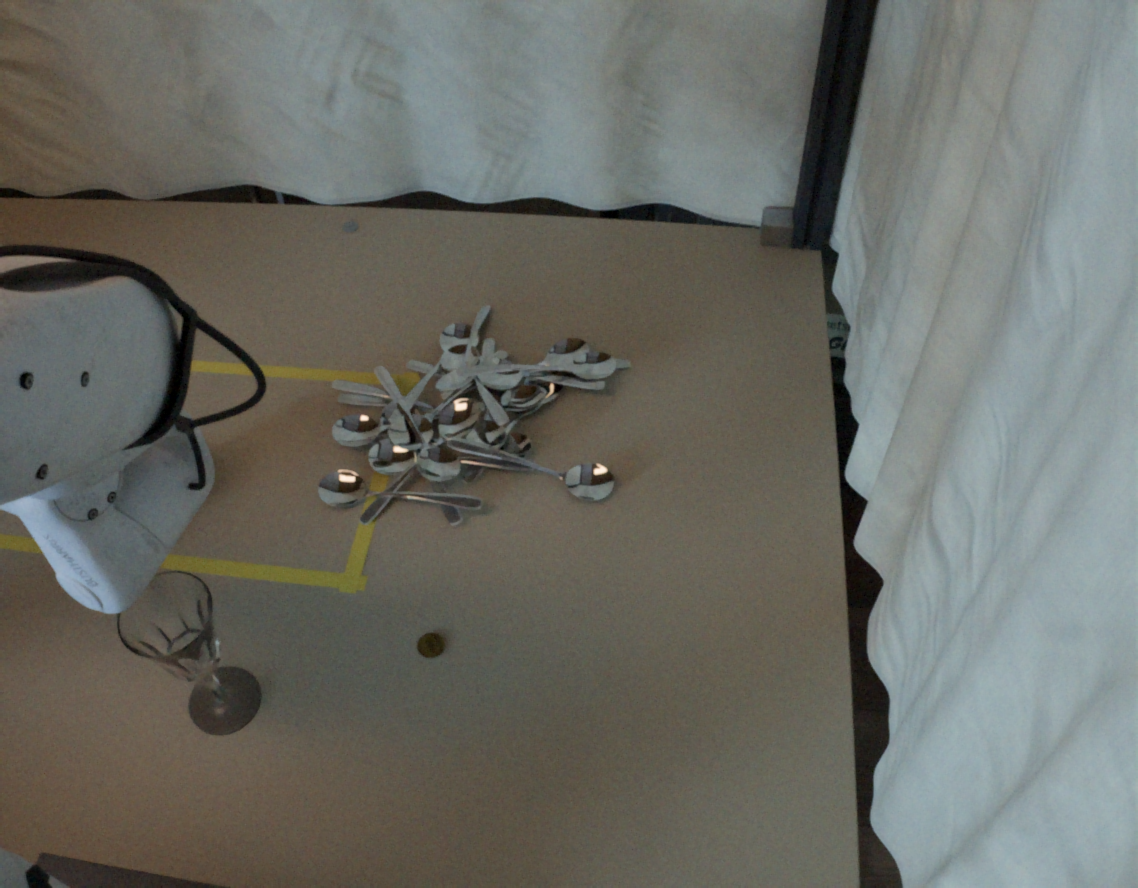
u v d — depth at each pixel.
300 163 1.313
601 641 0.911
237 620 0.926
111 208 1.360
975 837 0.543
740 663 0.894
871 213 1.065
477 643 0.911
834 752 0.836
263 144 1.316
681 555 0.972
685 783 0.821
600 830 0.795
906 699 0.801
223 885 0.763
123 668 0.891
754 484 1.028
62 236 1.321
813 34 1.094
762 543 0.980
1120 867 0.391
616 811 0.806
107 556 0.647
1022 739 0.537
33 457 0.356
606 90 1.192
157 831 0.791
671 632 0.917
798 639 0.909
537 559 0.971
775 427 1.078
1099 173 0.470
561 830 0.796
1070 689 0.479
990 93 0.658
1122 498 0.421
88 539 0.633
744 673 0.888
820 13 1.074
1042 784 0.446
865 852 1.455
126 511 0.667
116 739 0.844
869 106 1.101
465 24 1.141
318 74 1.197
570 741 0.847
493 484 1.031
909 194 0.867
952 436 0.697
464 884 0.767
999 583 0.570
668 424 1.082
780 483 1.028
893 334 0.867
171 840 0.786
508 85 1.213
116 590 0.658
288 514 1.008
